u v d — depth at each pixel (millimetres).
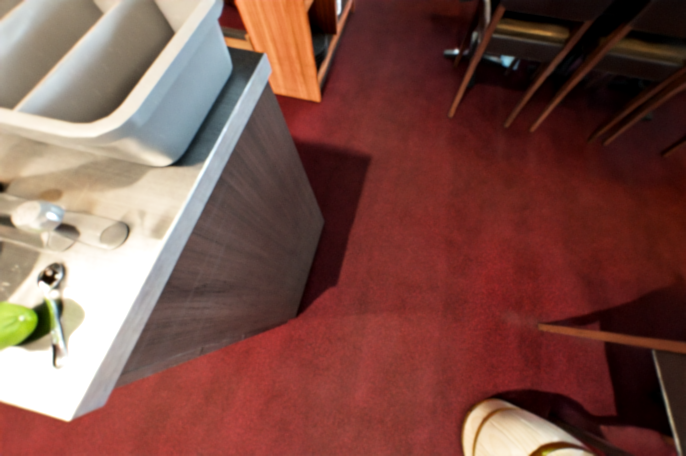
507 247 1224
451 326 1089
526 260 1202
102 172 315
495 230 1255
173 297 329
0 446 913
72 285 265
